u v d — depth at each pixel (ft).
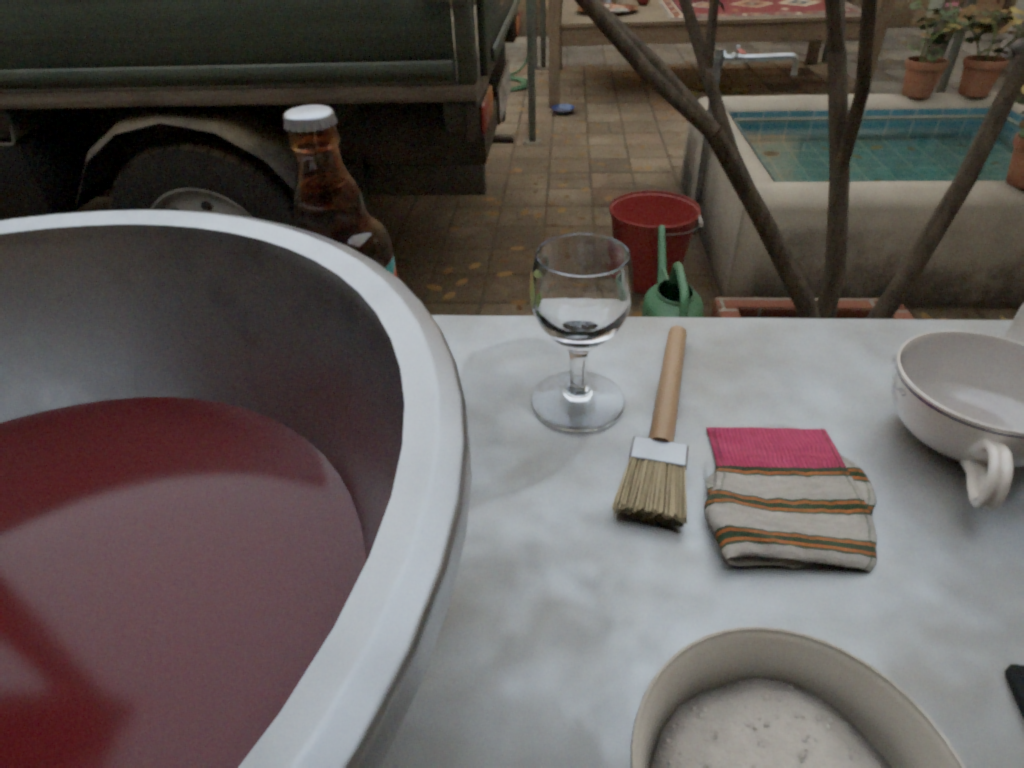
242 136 5.495
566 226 8.621
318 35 4.901
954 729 0.875
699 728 0.795
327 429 1.145
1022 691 0.896
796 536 1.093
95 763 0.773
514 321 1.718
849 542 1.095
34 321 1.248
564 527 1.169
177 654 0.881
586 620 1.021
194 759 0.773
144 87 5.239
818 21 11.786
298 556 1.003
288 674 0.853
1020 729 0.872
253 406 1.277
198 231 1.181
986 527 1.137
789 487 1.205
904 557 1.094
